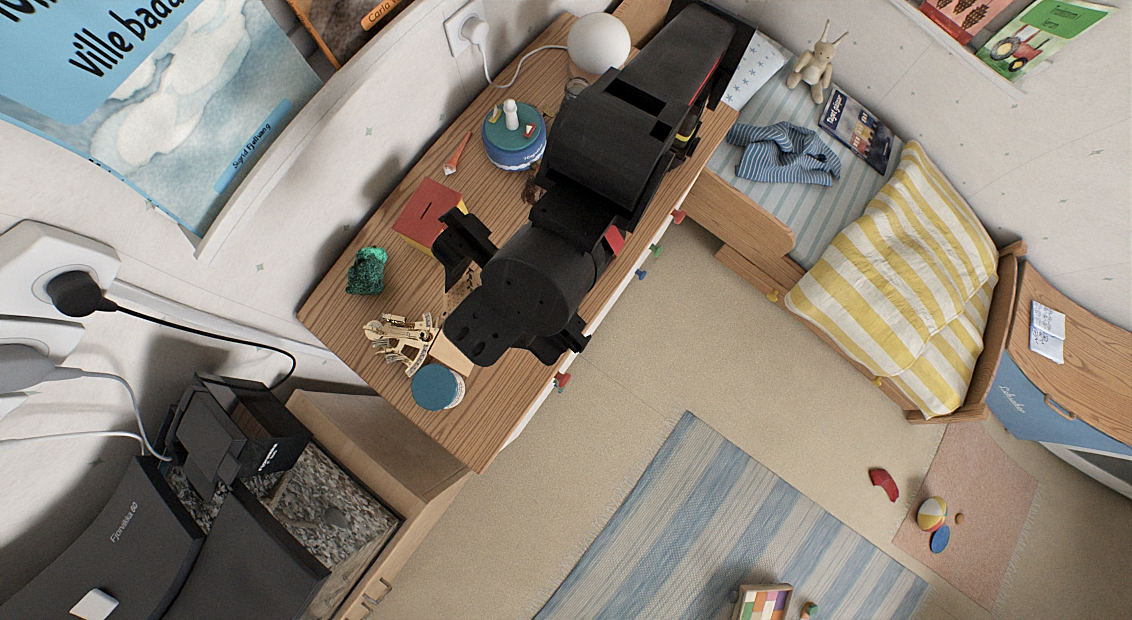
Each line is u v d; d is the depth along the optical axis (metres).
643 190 0.297
